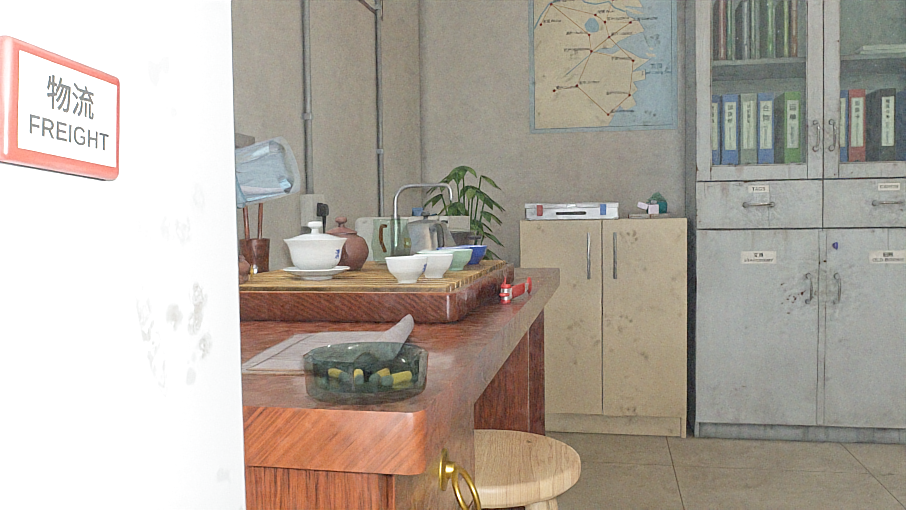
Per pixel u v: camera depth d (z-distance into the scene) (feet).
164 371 1.201
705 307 8.882
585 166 10.338
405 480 2.055
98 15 1.045
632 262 8.993
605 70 10.211
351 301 3.305
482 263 4.825
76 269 1.002
